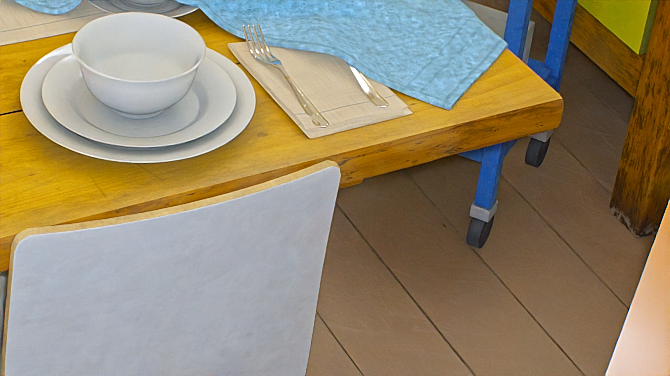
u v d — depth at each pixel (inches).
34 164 67.12
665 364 50.86
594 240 116.14
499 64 76.80
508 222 116.92
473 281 111.18
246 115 69.74
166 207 66.56
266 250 65.07
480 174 110.69
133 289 62.78
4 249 63.55
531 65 117.77
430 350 105.14
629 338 51.70
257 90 73.10
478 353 105.33
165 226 60.82
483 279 111.46
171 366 67.40
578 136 126.65
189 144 68.09
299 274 67.56
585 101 130.81
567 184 121.36
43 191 65.72
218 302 65.91
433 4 80.45
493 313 108.67
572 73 134.26
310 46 75.03
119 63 71.20
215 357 68.44
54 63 71.76
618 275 113.18
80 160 67.63
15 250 58.78
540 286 111.42
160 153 67.25
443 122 72.42
